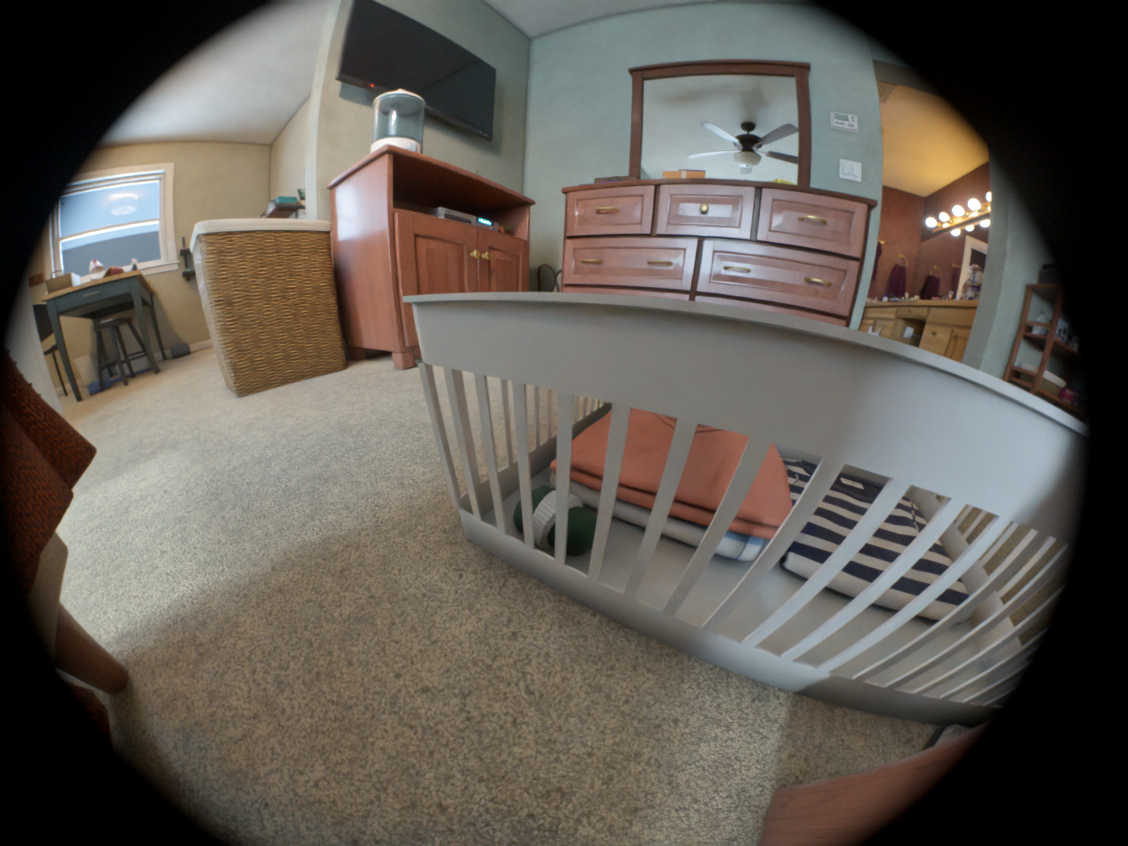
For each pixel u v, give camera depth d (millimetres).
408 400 687
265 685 134
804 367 83
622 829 81
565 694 164
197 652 134
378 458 437
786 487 271
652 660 185
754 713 137
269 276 658
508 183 1546
